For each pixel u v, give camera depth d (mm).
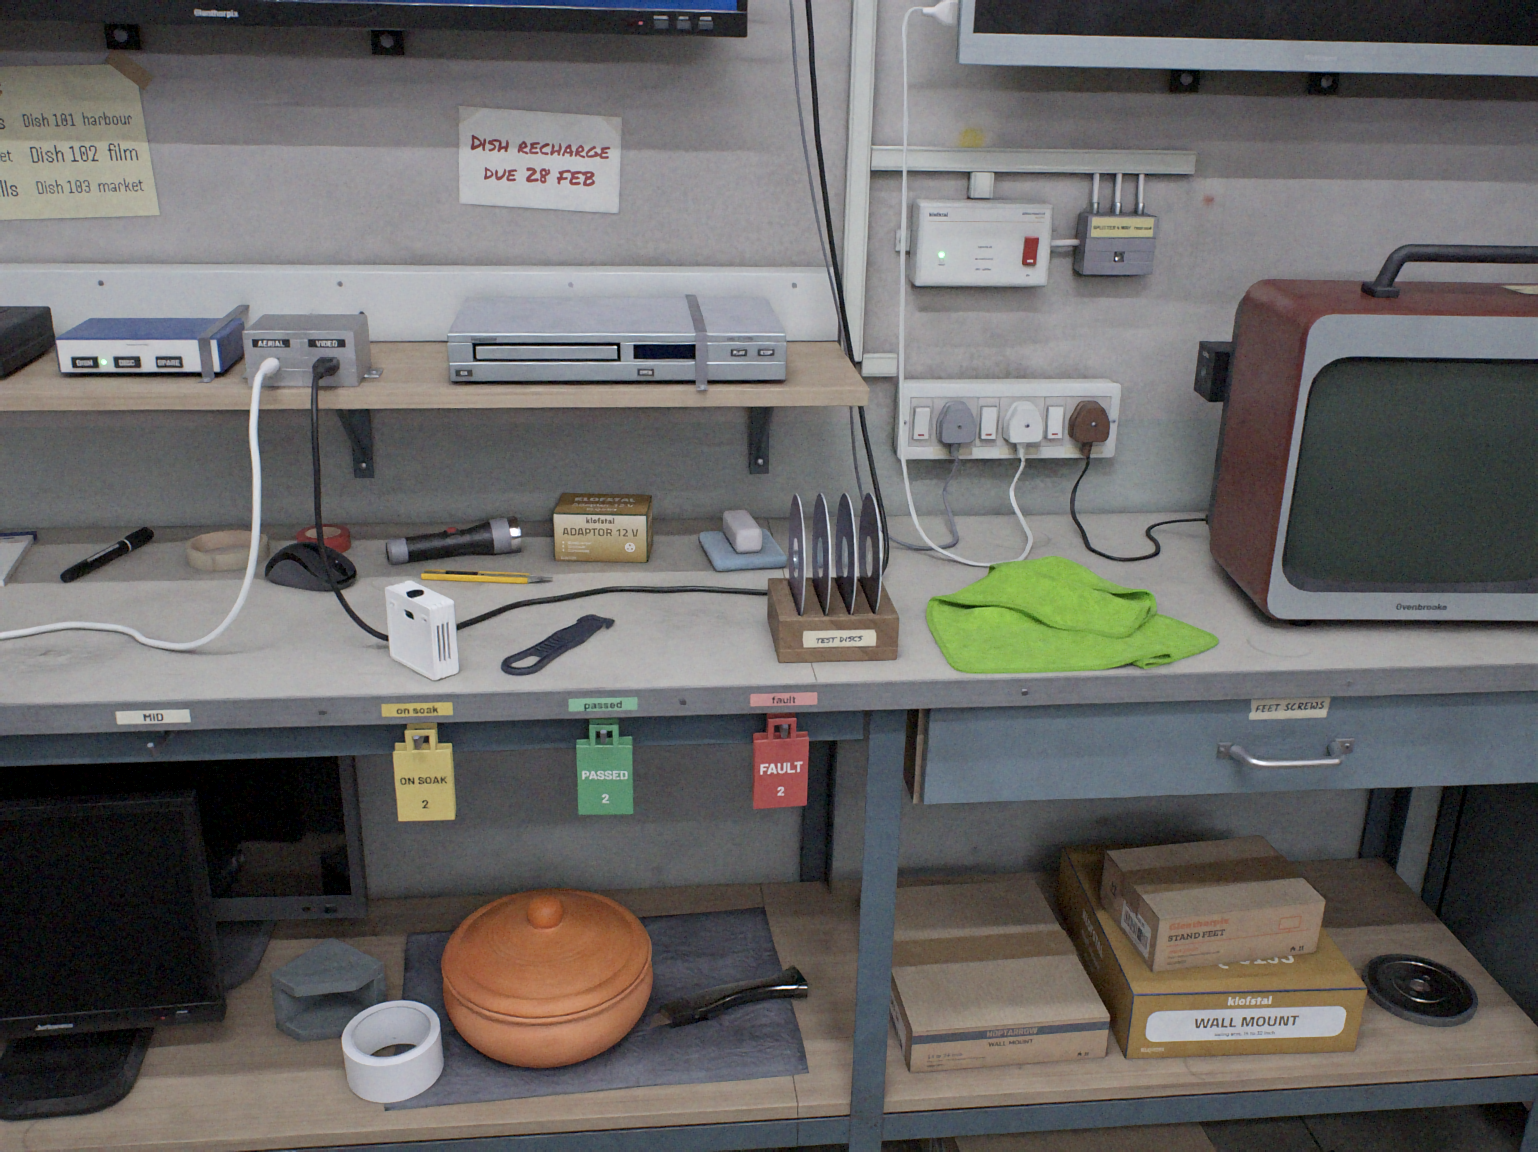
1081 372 1696
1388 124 1630
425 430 1636
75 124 1481
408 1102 1491
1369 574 1411
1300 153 1631
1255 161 1628
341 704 1246
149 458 1614
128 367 1364
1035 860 1935
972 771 1361
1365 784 1414
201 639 1307
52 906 1437
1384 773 1412
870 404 1682
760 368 1395
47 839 1411
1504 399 1349
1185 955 1587
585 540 1553
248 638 1354
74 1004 1481
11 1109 1454
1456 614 1419
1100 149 1591
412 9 1337
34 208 1506
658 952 1737
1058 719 1350
